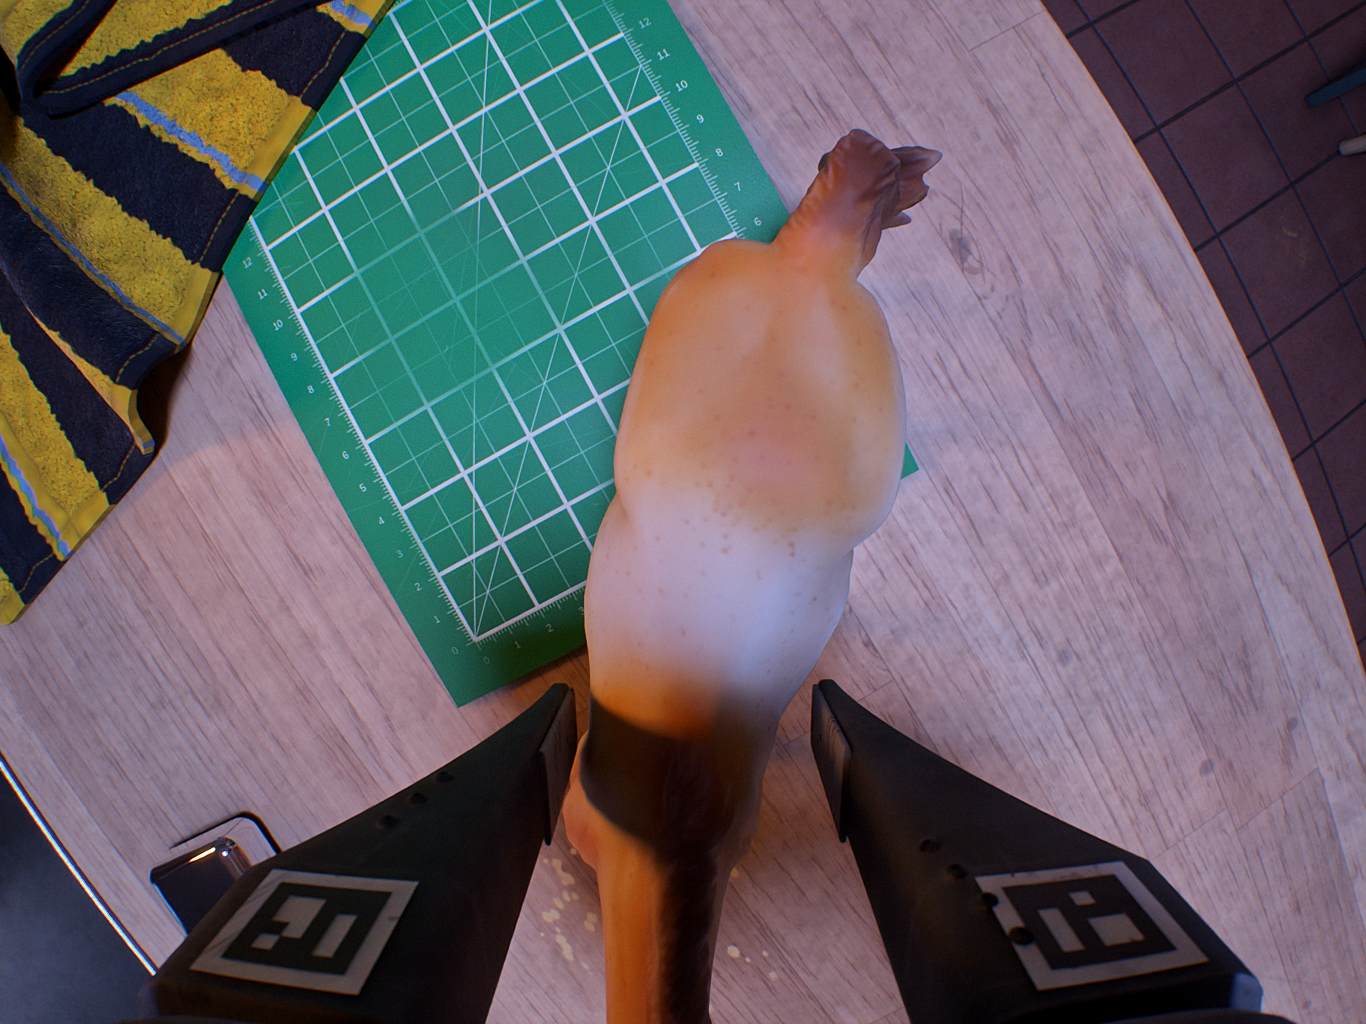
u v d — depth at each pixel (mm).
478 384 243
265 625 261
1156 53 1027
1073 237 233
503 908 92
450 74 229
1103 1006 57
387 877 79
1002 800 94
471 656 256
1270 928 266
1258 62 1017
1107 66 1035
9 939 290
